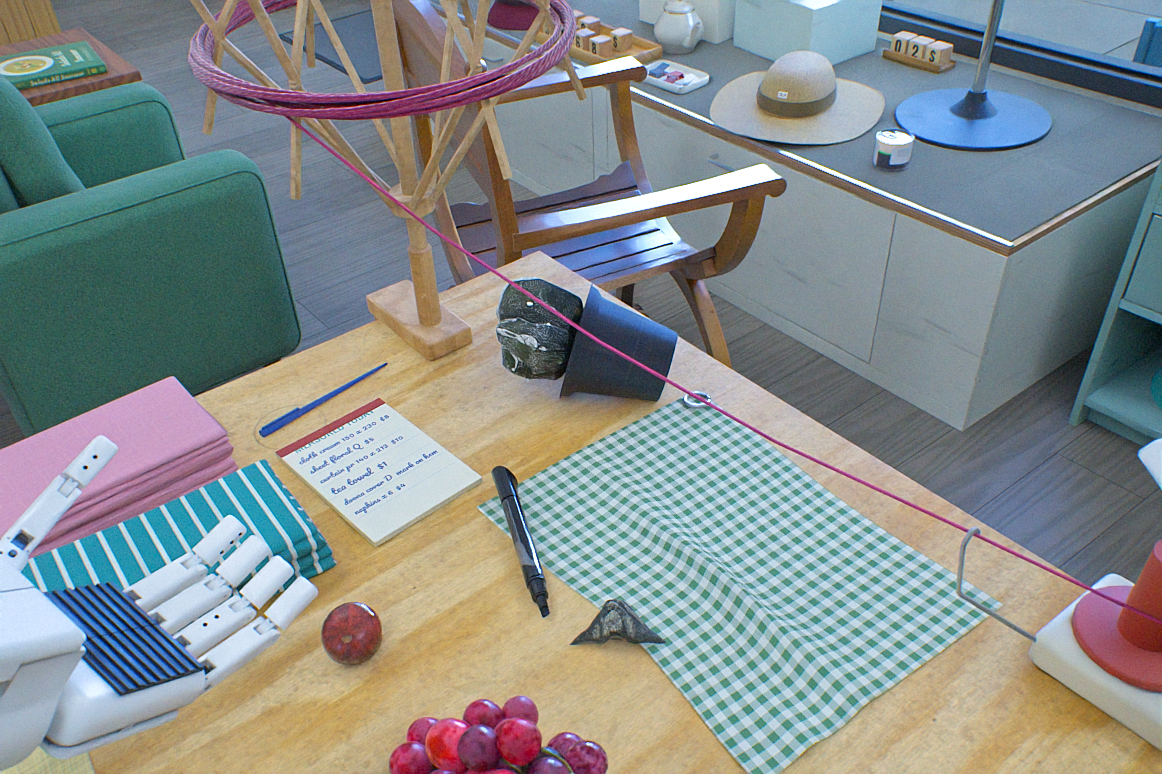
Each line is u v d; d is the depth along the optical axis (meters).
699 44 2.862
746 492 0.827
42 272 1.904
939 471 2.152
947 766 0.636
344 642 0.695
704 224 2.628
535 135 3.070
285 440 0.905
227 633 0.587
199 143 3.589
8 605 0.430
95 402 2.084
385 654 0.719
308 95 0.722
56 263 1.912
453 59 1.613
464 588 0.763
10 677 0.416
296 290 2.820
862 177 2.210
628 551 0.783
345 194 3.252
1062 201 2.084
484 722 0.568
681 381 0.945
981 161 2.237
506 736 0.532
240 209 2.080
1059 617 0.685
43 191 1.987
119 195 1.962
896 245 2.172
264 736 0.674
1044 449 2.190
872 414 2.303
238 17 0.874
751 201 1.787
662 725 0.665
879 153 2.215
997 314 2.072
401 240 3.011
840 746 0.649
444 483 0.844
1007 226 2.020
